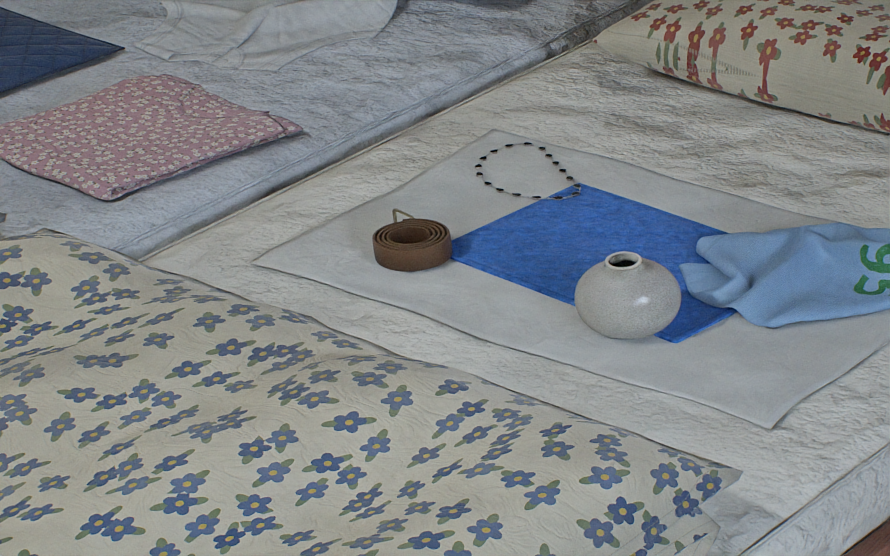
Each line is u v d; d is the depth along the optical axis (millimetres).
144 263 2932
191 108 3263
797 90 3161
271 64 3412
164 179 3114
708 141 3183
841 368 2672
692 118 3243
